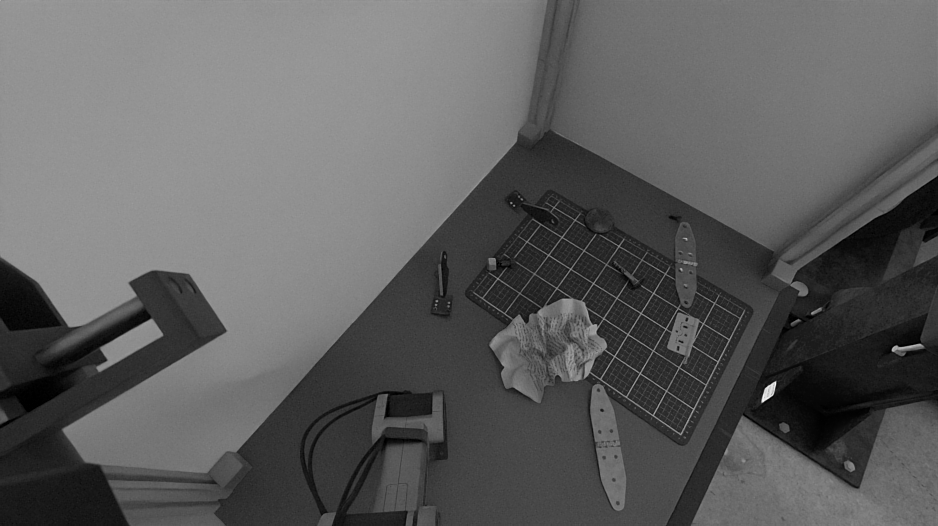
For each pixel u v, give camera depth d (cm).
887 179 64.3
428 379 79.3
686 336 82.6
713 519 149.7
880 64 58.6
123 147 33.1
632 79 81.9
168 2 30.3
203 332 11.9
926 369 115.1
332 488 71.8
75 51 27.6
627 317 84.3
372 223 69.2
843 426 150.7
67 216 32.5
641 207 95.1
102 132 31.4
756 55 66.6
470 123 77.9
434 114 66.5
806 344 153.3
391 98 55.9
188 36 32.5
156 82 32.5
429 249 90.4
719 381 79.6
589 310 84.8
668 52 74.3
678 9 68.5
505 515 70.4
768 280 86.4
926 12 52.5
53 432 12.1
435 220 89.0
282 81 41.3
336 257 66.1
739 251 90.8
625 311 84.8
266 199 47.9
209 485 66.1
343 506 36.8
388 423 59.5
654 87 80.4
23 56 25.8
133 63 30.6
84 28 27.4
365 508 70.7
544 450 74.5
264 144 43.6
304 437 52.2
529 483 72.4
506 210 94.5
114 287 38.8
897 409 165.4
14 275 12.5
